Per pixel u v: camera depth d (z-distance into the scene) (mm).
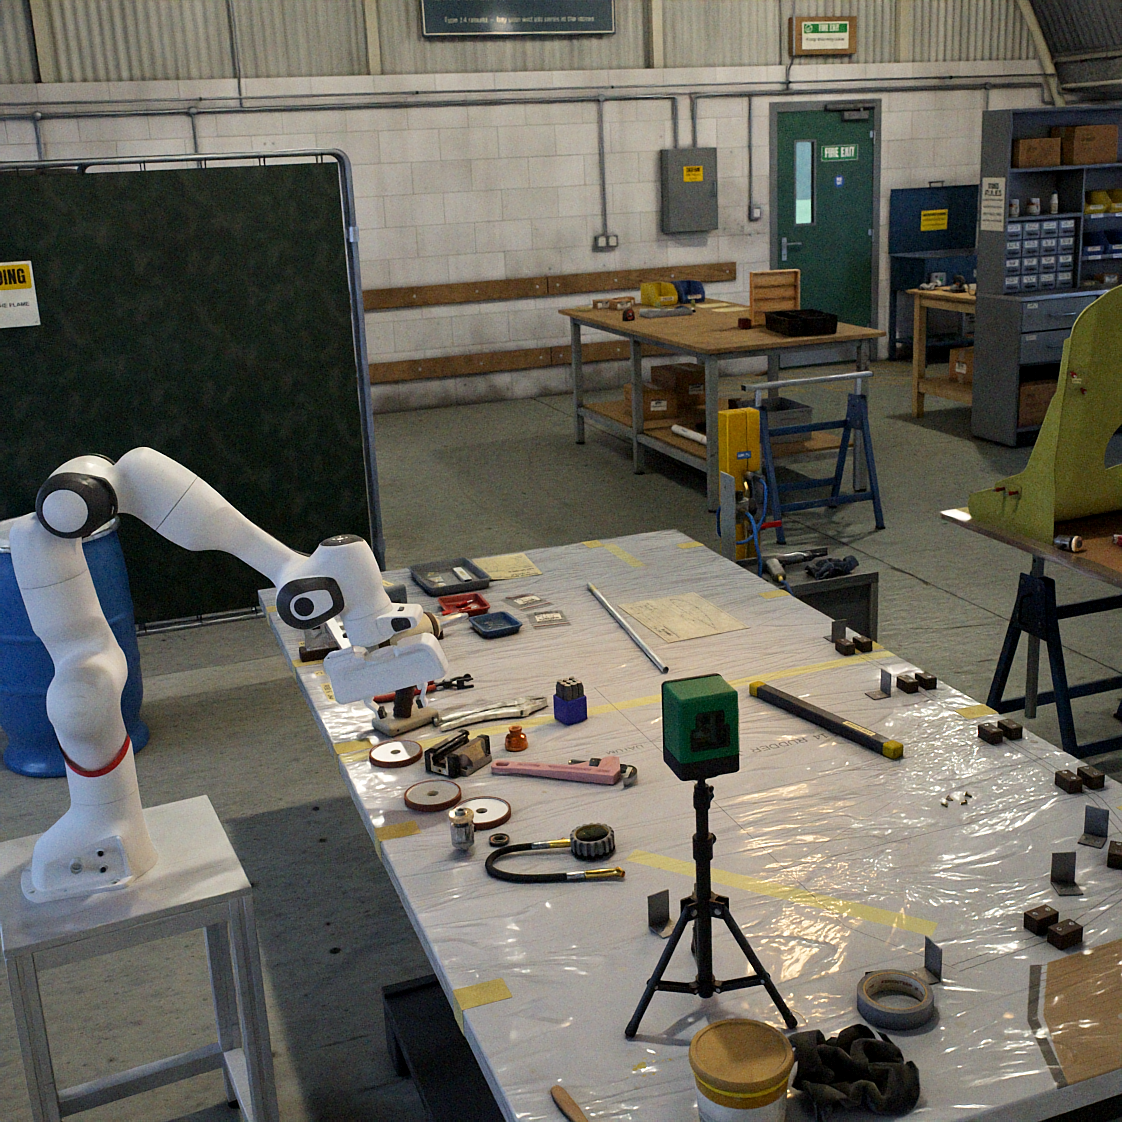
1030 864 2079
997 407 8242
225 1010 2697
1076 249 8210
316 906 3487
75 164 4476
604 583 3521
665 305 8670
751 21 10636
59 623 2181
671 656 2995
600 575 3588
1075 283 8258
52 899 2253
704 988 1758
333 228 4831
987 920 1937
